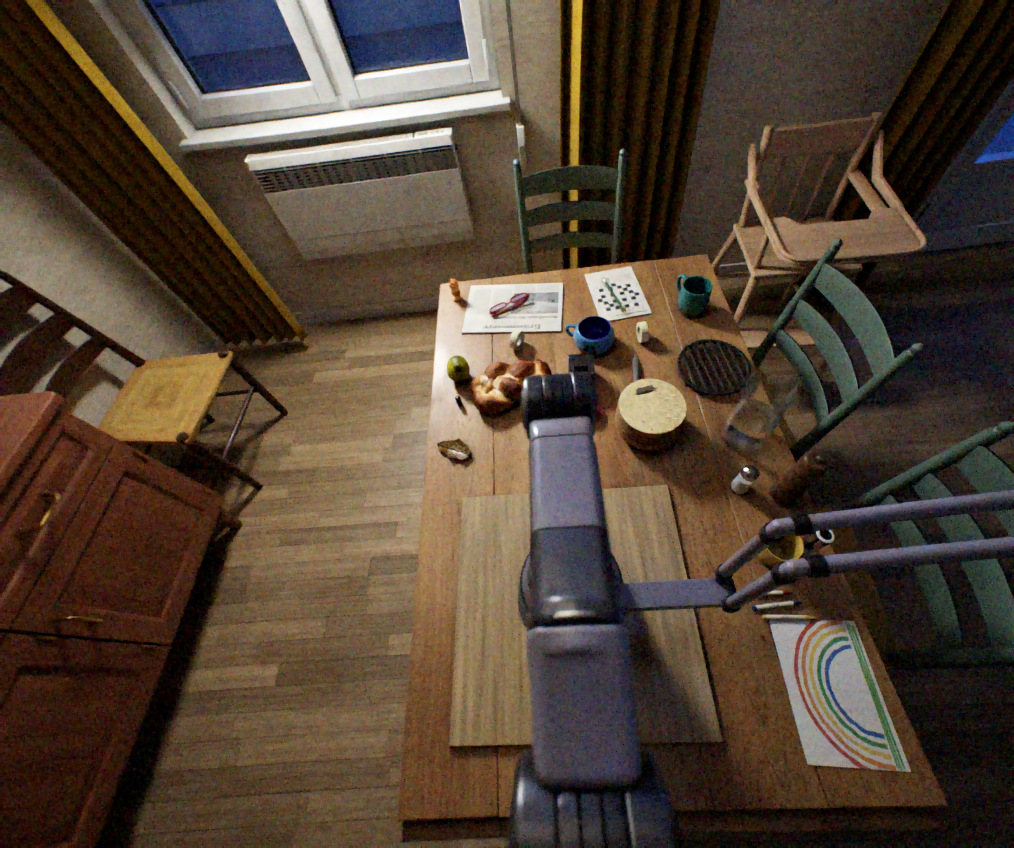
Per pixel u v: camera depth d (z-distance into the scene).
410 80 1.591
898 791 0.679
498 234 2.078
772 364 2.024
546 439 0.335
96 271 1.782
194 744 1.444
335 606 1.634
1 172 1.515
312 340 2.417
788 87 1.624
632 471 1.007
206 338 2.310
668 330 1.223
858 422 1.823
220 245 1.856
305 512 1.857
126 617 1.287
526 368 1.115
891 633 1.038
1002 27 1.342
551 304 1.316
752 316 2.192
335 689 1.486
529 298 1.339
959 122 1.558
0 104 1.407
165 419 1.626
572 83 1.431
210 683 1.536
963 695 1.317
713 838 1.203
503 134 1.708
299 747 1.408
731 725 0.739
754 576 0.860
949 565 1.504
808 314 1.229
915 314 2.095
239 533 1.834
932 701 1.315
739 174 1.887
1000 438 0.814
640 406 0.985
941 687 1.331
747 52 1.529
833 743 0.714
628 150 1.625
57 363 1.610
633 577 0.874
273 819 1.320
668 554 0.890
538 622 0.246
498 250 2.153
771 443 1.009
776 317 2.173
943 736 1.272
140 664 1.316
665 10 1.298
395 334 2.376
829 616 0.811
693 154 1.807
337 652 1.548
